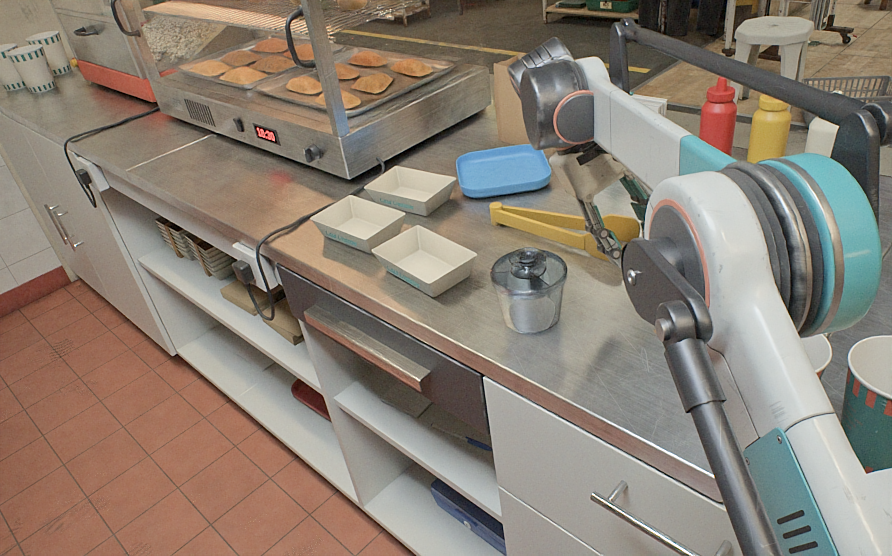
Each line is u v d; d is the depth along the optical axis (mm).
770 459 330
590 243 1028
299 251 1175
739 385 351
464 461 1271
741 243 338
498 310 959
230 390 2108
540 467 917
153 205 1655
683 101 3851
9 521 1943
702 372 296
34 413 2329
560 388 814
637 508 803
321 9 1191
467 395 962
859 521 285
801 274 337
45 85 2336
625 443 756
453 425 1351
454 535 1573
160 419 2217
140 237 2099
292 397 2043
